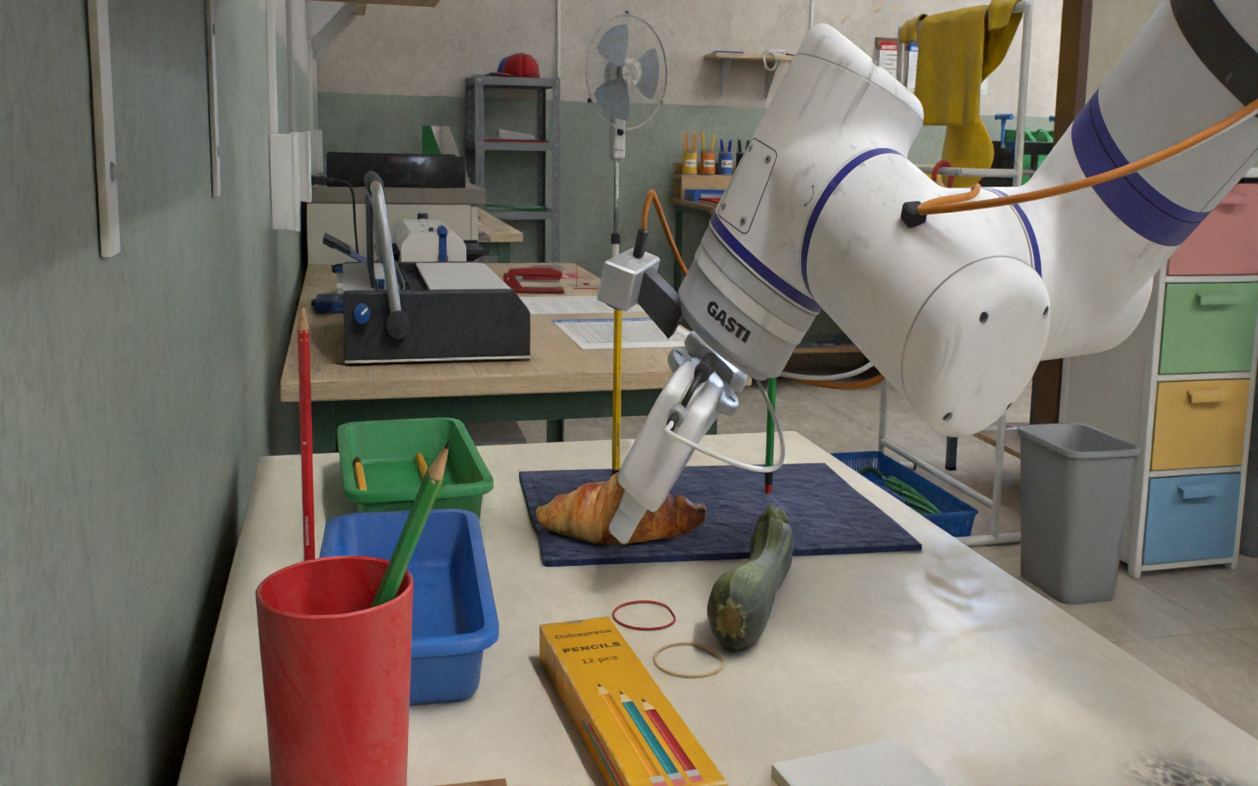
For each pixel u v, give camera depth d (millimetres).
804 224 753
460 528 823
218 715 616
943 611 779
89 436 471
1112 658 714
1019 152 3400
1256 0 629
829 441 4774
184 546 734
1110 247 732
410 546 496
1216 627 3015
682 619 755
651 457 775
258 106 1488
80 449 455
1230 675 2741
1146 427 3272
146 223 620
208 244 902
